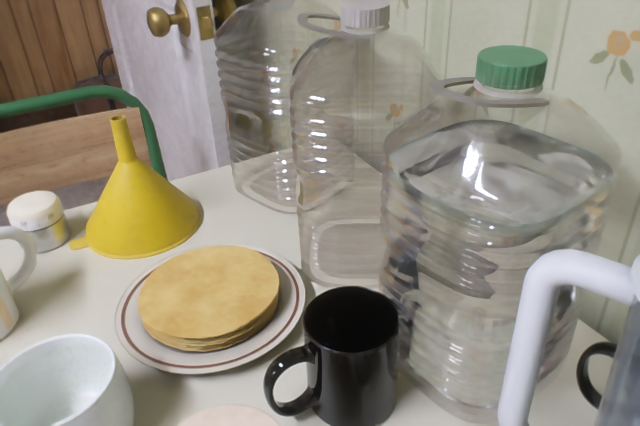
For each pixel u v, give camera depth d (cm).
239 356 53.6
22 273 62.9
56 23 273.8
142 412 50.7
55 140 97.3
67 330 59.7
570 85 52.5
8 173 95.6
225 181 85.0
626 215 51.3
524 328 34.0
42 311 62.4
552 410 49.2
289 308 58.9
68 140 98.3
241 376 53.7
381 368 44.8
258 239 72.2
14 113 91.3
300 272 66.3
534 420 48.5
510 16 56.3
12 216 68.8
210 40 100.3
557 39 52.3
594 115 51.2
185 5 99.2
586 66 50.4
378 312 49.7
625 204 51.1
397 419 49.1
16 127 285.6
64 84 288.3
